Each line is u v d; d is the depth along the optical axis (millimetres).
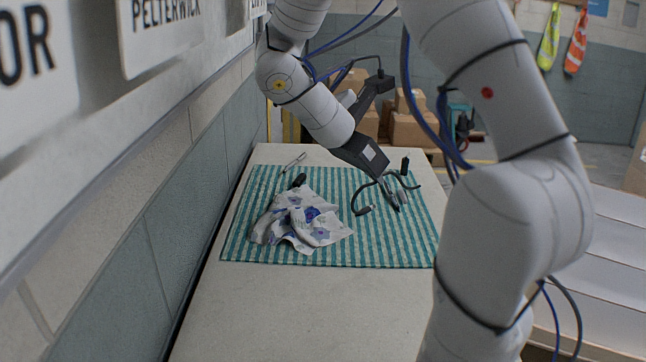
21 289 226
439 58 302
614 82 3595
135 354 402
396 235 731
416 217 787
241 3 816
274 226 732
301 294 595
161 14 304
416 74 3765
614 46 3411
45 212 235
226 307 565
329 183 916
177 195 553
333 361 480
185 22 364
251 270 644
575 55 3424
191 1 373
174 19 335
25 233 213
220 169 796
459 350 279
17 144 152
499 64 268
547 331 1228
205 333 516
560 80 3658
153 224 469
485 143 3809
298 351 495
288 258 669
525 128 272
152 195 465
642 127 2354
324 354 490
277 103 573
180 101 499
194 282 633
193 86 546
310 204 828
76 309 294
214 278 623
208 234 718
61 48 178
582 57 3348
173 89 470
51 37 168
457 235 262
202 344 498
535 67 262
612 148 3826
